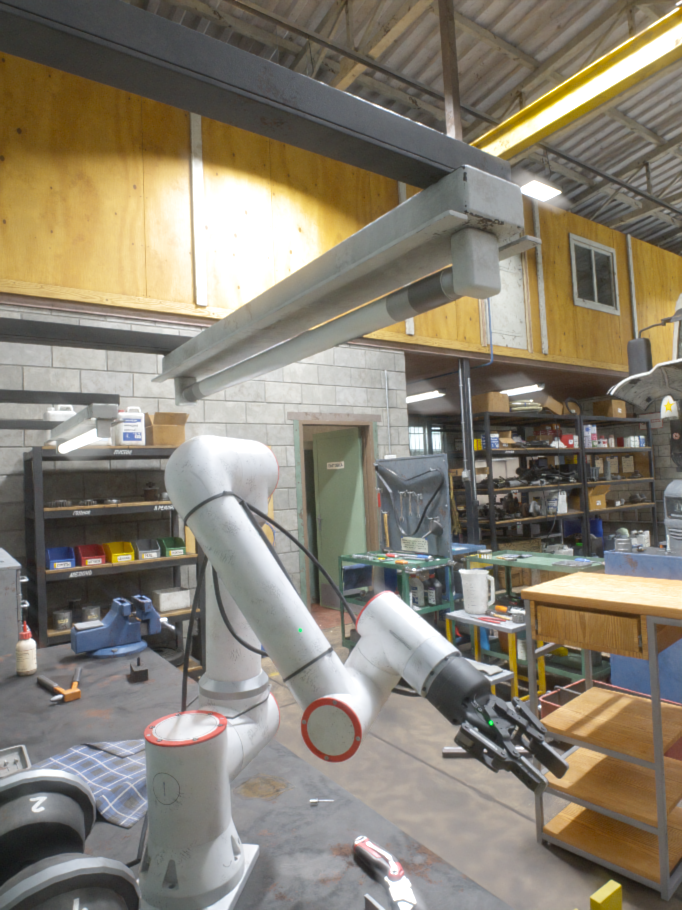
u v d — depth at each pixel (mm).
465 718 695
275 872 830
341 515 6313
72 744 1286
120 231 4620
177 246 4888
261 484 934
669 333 9786
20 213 4210
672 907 1826
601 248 8679
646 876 1908
